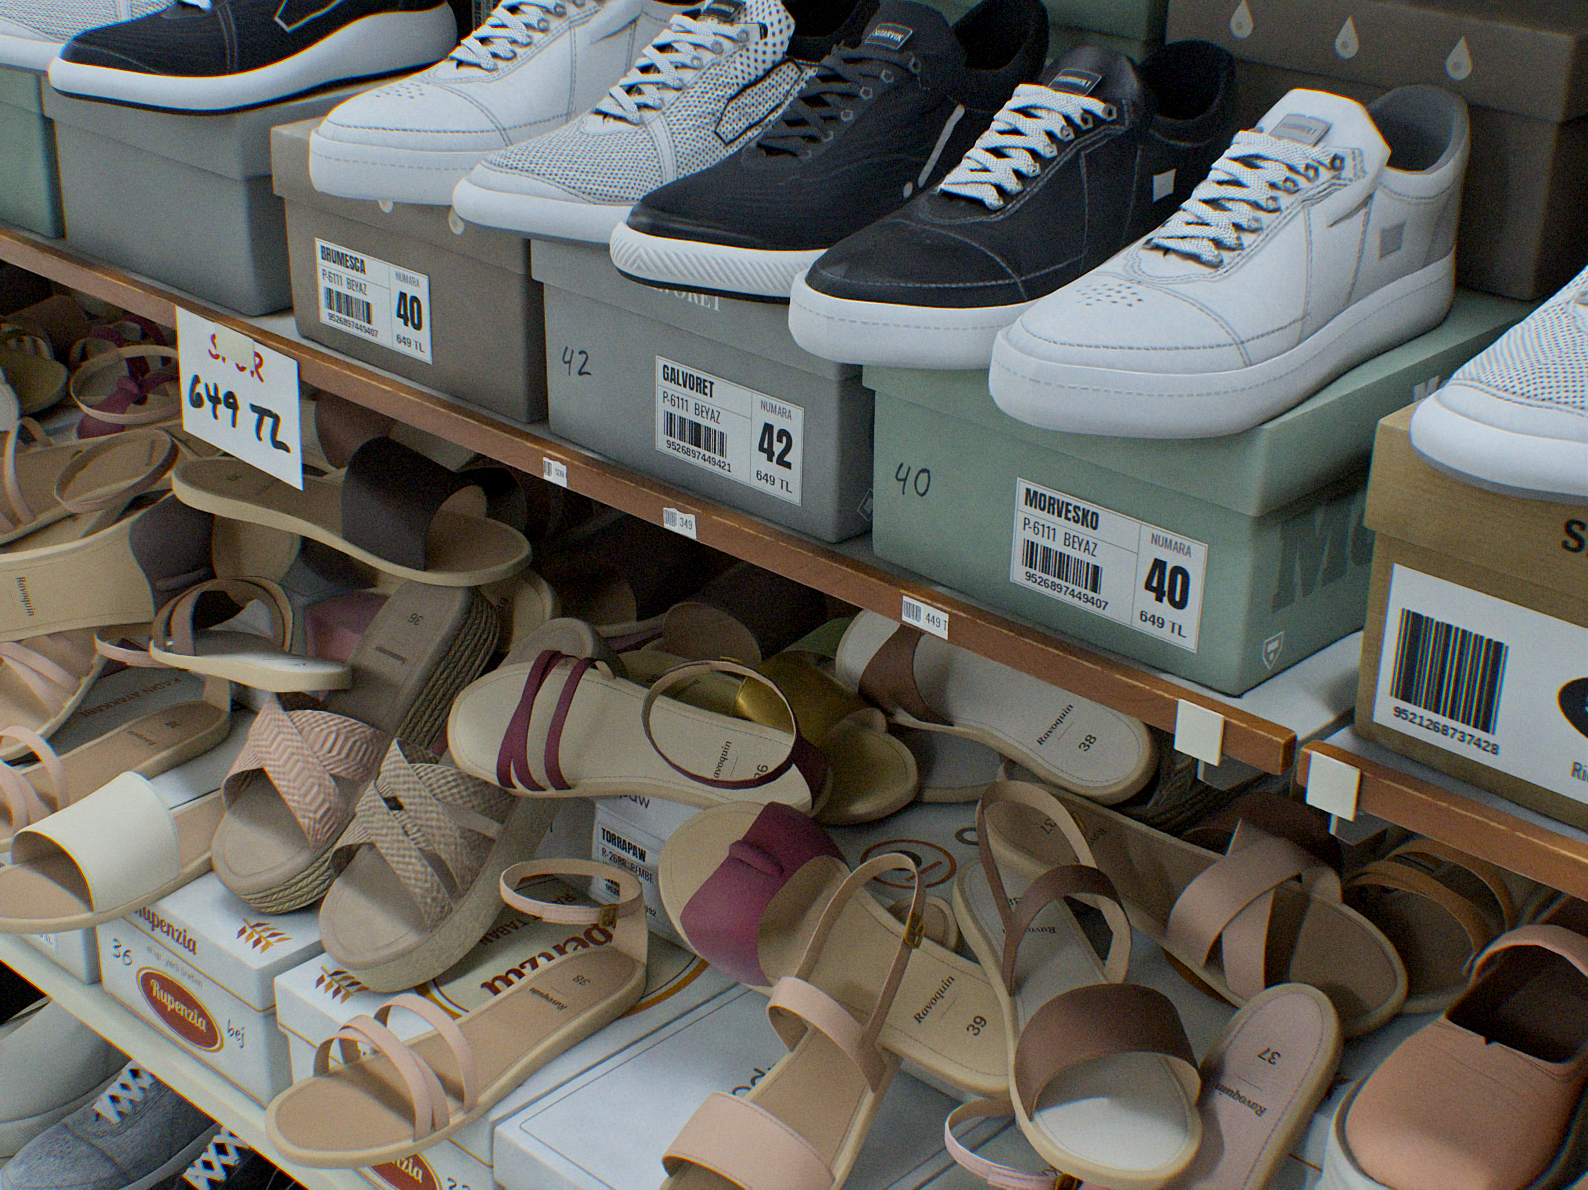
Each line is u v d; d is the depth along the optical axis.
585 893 1.534
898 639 1.417
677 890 1.335
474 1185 1.362
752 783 1.309
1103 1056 1.185
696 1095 1.349
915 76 1.123
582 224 1.128
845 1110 1.242
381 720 1.508
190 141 1.423
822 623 1.585
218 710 1.723
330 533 1.566
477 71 1.238
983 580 1.092
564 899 1.531
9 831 1.576
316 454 1.793
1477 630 0.926
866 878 1.277
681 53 1.179
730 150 1.187
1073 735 1.358
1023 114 1.066
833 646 1.516
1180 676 1.034
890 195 1.111
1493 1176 1.013
